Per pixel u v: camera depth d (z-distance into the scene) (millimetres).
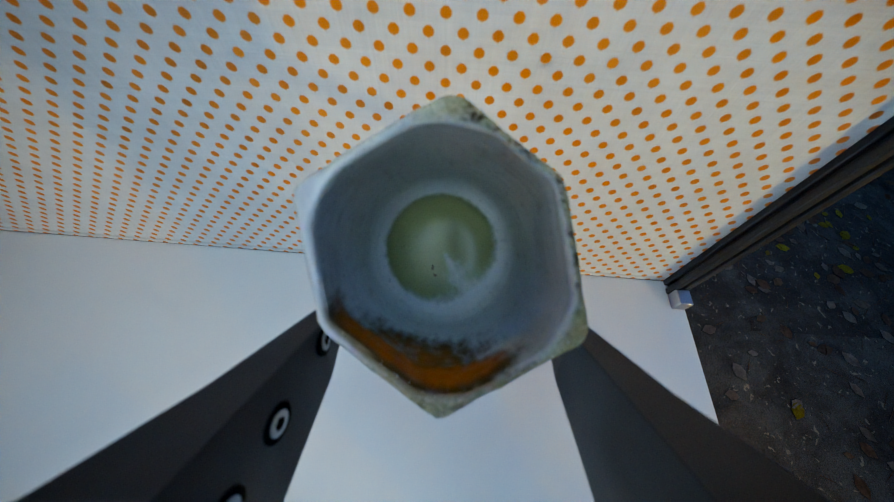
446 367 82
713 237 337
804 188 260
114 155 292
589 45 186
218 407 55
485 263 127
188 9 184
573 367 80
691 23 173
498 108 224
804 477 1075
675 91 205
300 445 76
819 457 1106
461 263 129
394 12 178
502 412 344
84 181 328
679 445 51
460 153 82
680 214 309
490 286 123
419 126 66
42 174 323
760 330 1323
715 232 330
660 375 368
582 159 259
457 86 213
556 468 321
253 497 61
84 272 406
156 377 349
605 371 67
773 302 1387
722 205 294
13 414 328
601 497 70
